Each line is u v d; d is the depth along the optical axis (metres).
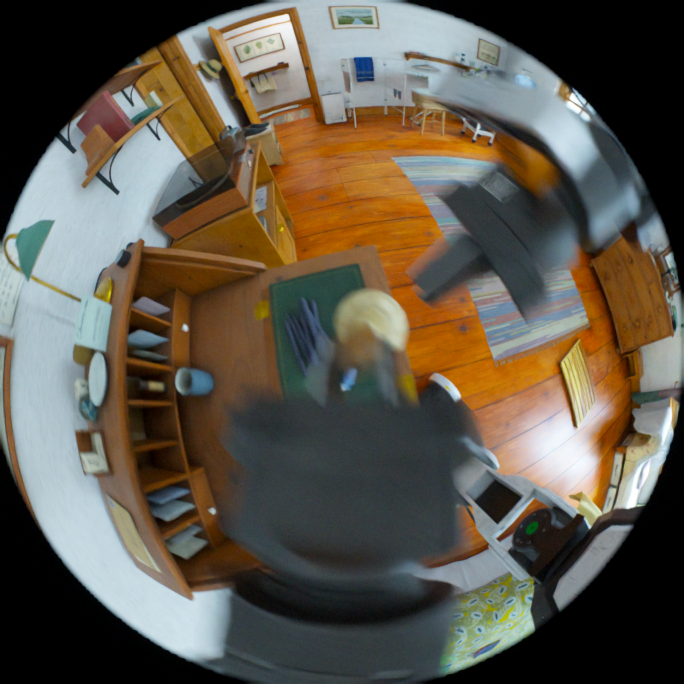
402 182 1.505
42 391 0.138
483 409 1.083
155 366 0.402
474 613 0.282
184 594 0.141
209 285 0.561
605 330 0.956
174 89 0.425
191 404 0.515
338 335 0.255
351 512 0.054
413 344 1.223
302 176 1.661
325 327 0.509
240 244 0.792
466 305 1.225
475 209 0.104
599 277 0.968
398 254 1.354
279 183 1.679
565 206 0.057
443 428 0.071
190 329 0.564
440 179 1.472
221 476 0.463
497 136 0.055
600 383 0.890
